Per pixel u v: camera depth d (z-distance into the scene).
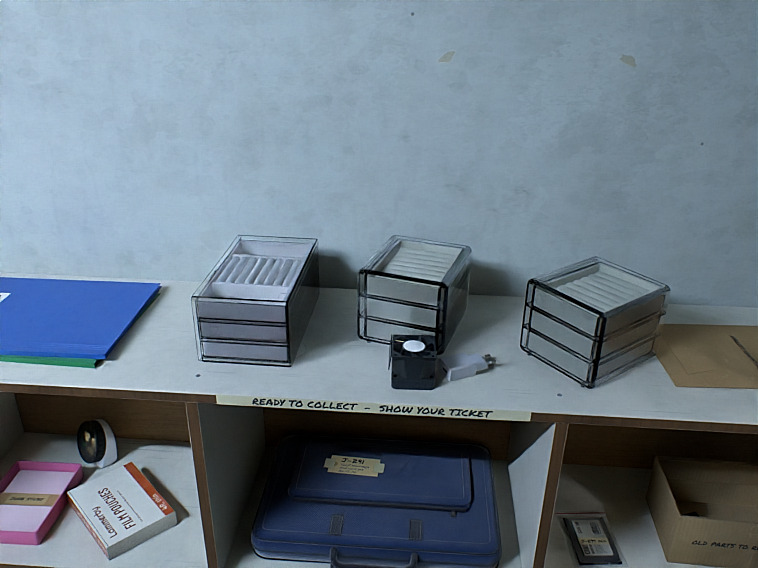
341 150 1.100
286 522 1.115
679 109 1.038
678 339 1.051
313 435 1.324
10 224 1.198
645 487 1.279
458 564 1.078
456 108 1.059
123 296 1.124
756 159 1.063
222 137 1.104
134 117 1.099
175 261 1.209
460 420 1.305
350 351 1.013
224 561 1.096
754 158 1.063
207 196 1.150
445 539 1.089
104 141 1.120
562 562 1.117
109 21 1.036
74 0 1.026
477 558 1.073
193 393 0.913
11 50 1.065
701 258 1.141
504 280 1.183
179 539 1.145
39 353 0.968
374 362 0.987
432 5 0.996
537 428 1.027
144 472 1.289
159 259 1.209
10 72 1.080
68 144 1.126
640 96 1.033
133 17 1.031
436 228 1.149
